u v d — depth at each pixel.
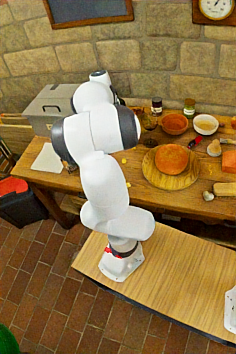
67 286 1.630
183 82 1.142
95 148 0.505
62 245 1.849
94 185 0.498
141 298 0.868
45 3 0.961
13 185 1.676
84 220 0.734
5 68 1.445
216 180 0.970
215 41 0.895
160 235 1.021
